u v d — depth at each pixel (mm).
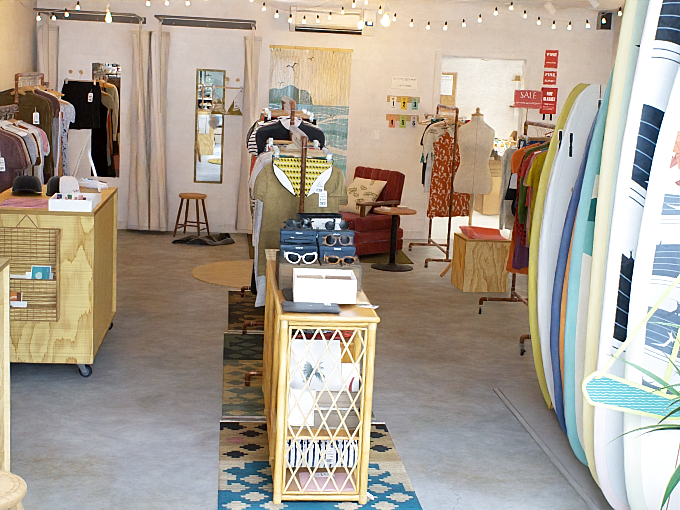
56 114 8667
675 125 4006
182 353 6609
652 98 4153
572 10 11489
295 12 11019
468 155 9419
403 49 11409
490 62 16173
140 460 4792
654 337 4036
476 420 5596
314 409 4571
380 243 10342
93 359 5961
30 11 10592
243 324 7131
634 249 4184
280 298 4540
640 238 4022
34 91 8518
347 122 11480
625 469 4121
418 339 7264
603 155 4353
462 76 16164
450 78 16134
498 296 8854
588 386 3996
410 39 11398
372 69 11411
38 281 5718
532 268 5621
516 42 11527
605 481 4312
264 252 6079
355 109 11467
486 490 4646
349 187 10696
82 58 11067
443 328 7621
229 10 11142
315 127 7134
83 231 5797
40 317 5754
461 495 4576
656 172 4005
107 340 6827
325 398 4440
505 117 16348
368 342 4301
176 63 11179
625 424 4085
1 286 4343
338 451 4381
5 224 5745
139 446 4967
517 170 7292
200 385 5964
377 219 10245
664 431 4091
